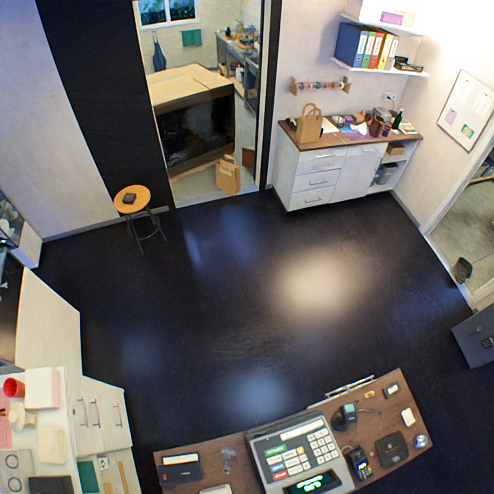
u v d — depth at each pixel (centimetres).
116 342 211.3
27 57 130.7
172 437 170.4
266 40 180.9
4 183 197.5
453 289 237.4
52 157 199.6
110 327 218.7
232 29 478.1
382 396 124.4
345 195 286.5
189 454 108.5
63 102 167.8
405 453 105.2
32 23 114.7
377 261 258.1
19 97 149.5
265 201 303.4
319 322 223.4
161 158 240.5
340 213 294.4
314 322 223.5
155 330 218.8
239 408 184.2
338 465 91.3
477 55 146.9
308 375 198.0
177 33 456.1
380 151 243.4
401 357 202.1
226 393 190.7
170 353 208.0
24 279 147.6
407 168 276.7
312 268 254.0
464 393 177.4
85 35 136.5
